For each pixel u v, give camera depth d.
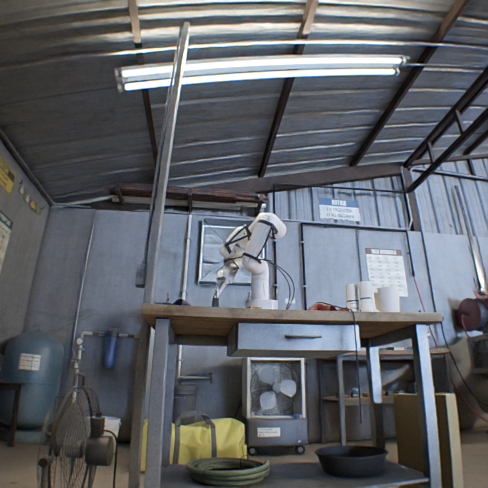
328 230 4.255
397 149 4.700
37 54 2.193
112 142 3.268
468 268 4.341
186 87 2.873
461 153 5.253
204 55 2.609
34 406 2.658
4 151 2.817
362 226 4.275
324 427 3.349
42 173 3.392
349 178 4.615
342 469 1.281
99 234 3.841
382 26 2.681
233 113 3.322
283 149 4.132
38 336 2.924
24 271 3.341
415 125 4.222
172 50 2.493
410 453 1.513
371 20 2.607
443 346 3.892
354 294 1.859
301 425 2.833
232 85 2.978
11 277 3.089
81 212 3.908
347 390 3.569
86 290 3.590
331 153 4.431
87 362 3.325
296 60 2.641
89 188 3.862
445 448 1.282
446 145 4.893
